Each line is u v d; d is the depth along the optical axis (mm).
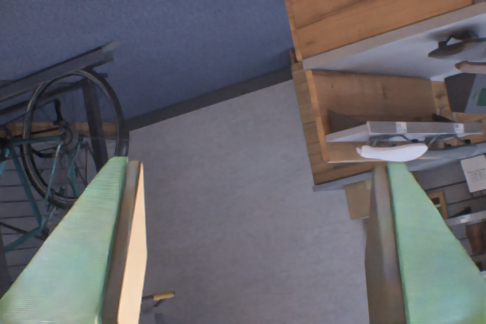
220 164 7512
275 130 7261
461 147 3524
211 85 7320
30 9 4853
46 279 142
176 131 7714
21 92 6170
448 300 139
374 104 3409
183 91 7339
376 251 158
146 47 5961
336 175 6487
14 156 6144
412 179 162
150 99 7390
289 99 7196
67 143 5867
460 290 141
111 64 6190
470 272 144
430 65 3485
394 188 160
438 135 3489
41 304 138
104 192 158
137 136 7910
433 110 3694
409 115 3562
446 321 136
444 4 2943
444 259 146
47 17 5029
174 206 7738
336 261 7027
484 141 5974
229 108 7461
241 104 7406
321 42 3159
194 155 7632
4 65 5732
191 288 7671
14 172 7585
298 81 6617
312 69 3197
